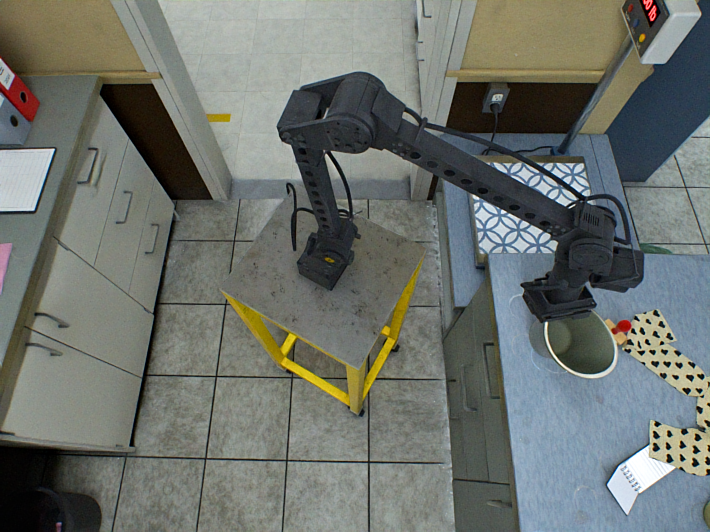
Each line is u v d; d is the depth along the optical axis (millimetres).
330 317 1037
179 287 2109
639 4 1173
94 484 1765
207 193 2262
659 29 1094
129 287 1733
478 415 1305
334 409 1868
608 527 883
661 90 1749
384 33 2792
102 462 1798
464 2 1305
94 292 1496
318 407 1873
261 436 1830
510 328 1056
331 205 809
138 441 1829
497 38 1427
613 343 837
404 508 1712
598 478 920
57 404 1308
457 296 1536
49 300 1273
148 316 1889
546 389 997
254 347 1984
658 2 1096
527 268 1119
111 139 1591
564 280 743
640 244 1963
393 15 2859
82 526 1559
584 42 1431
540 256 1132
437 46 1535
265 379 1925
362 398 1571
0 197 1257
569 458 937
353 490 1741
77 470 1787
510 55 1484
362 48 2740
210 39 2801
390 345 1767
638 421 964
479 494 1282
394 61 2689
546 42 1435
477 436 1313
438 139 602
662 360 1015
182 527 1698
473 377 1366
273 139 2461
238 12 2901
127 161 1705
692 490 906
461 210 1676
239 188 2332
